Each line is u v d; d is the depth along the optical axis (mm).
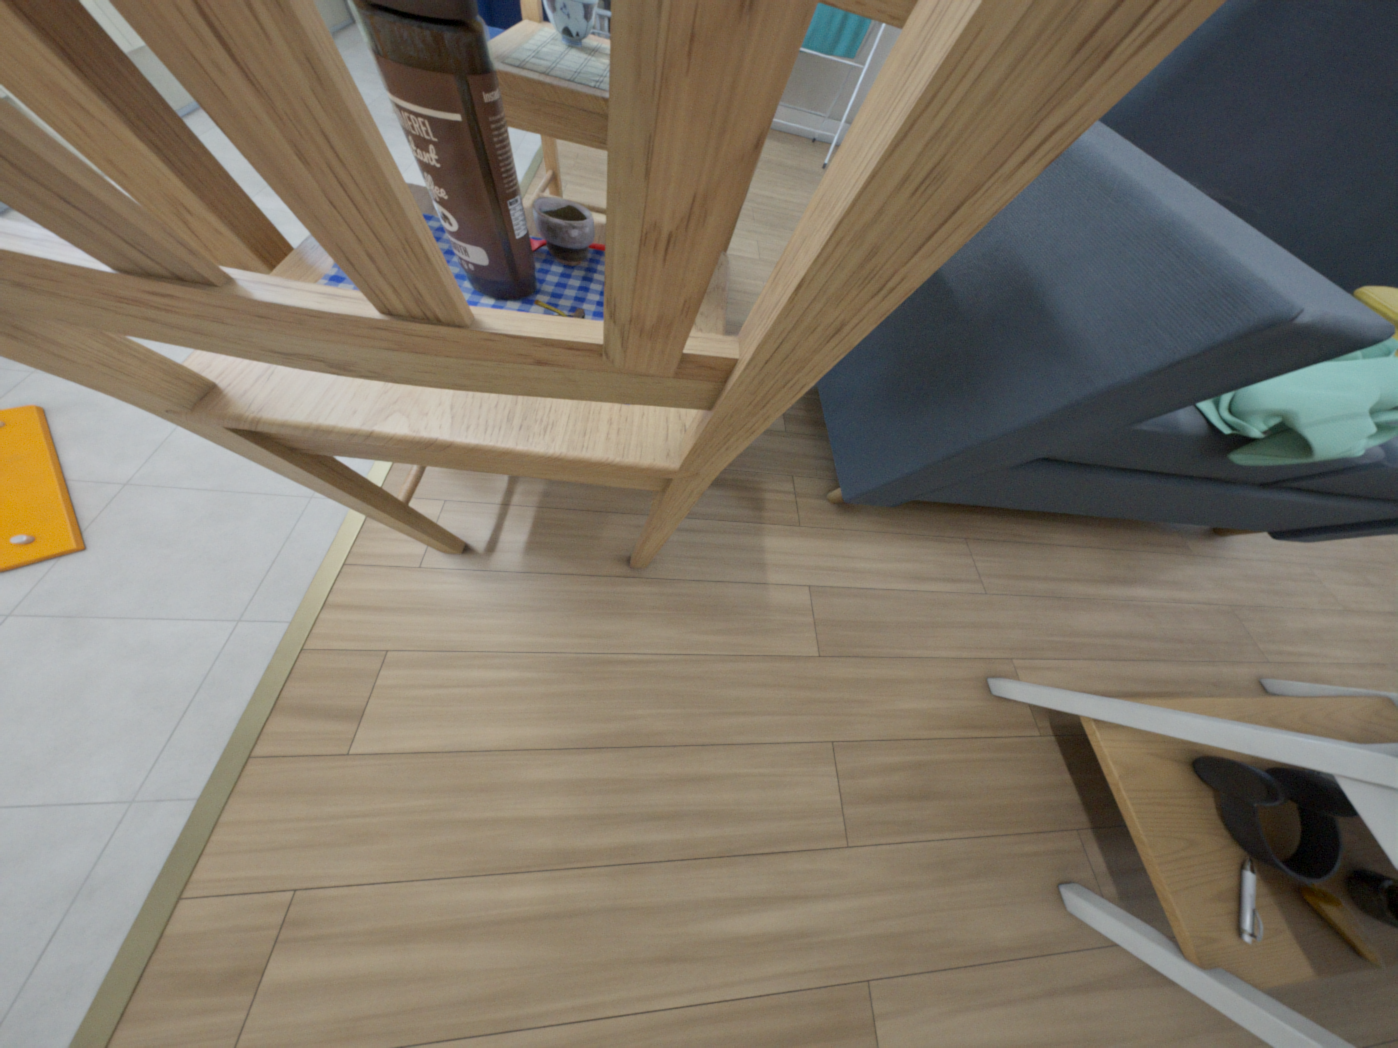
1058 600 800
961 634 719
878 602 720
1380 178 525
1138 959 523
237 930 395
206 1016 367
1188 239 296
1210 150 501
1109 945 525
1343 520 769
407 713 509
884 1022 449
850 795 556
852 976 463
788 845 514
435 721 510
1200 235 293
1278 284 259
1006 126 59
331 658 523
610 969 430
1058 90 55
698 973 441
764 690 605
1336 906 451
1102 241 350
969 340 473
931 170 66
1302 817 511
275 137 70
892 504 702
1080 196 373
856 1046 435
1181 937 438
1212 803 513
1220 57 419
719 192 74
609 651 592
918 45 59
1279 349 277
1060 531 901
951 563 796
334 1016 380
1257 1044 502
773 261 1277
